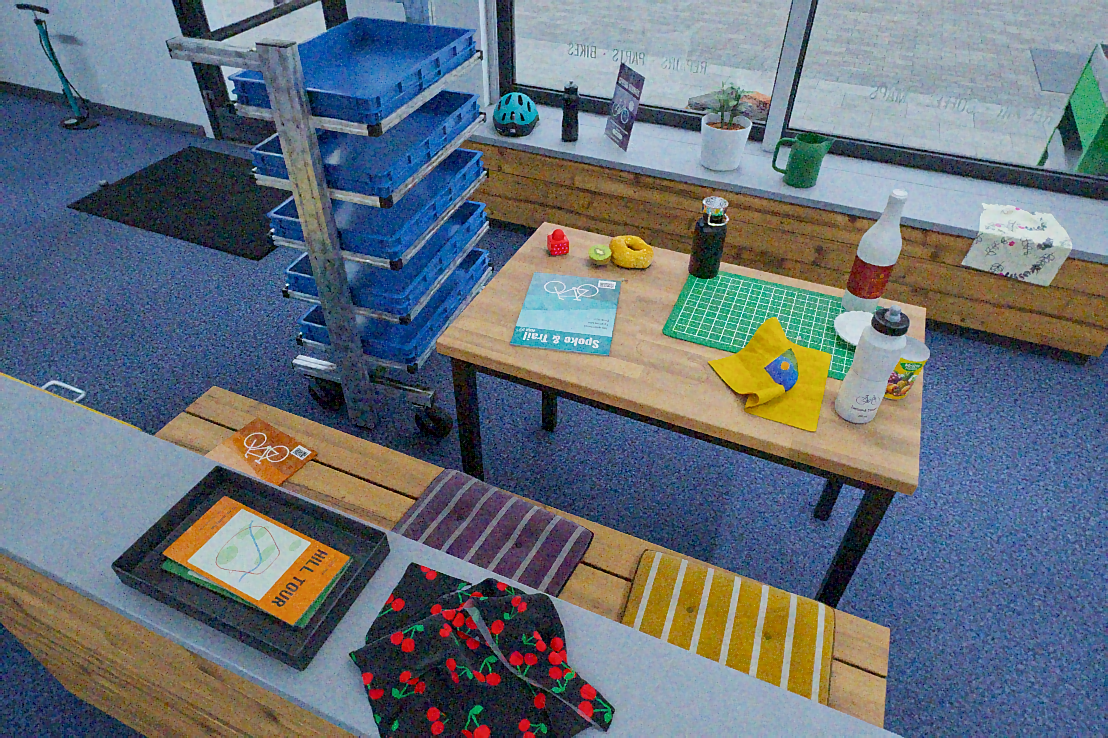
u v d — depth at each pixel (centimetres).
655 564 135.4
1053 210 251.9
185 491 104.0
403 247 189.7
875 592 186.1
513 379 149.4
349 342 204.7
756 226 273.5
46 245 316.1
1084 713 162.6
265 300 285.2
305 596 89.3
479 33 302.7
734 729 78.9
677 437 228.7
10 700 162.5
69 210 341.1
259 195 353.7
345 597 87.9
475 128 211.6
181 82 392.2
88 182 364.1
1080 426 234.4
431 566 94.6
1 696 163.2
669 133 302.1
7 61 442.8
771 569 191.2
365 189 175.2
